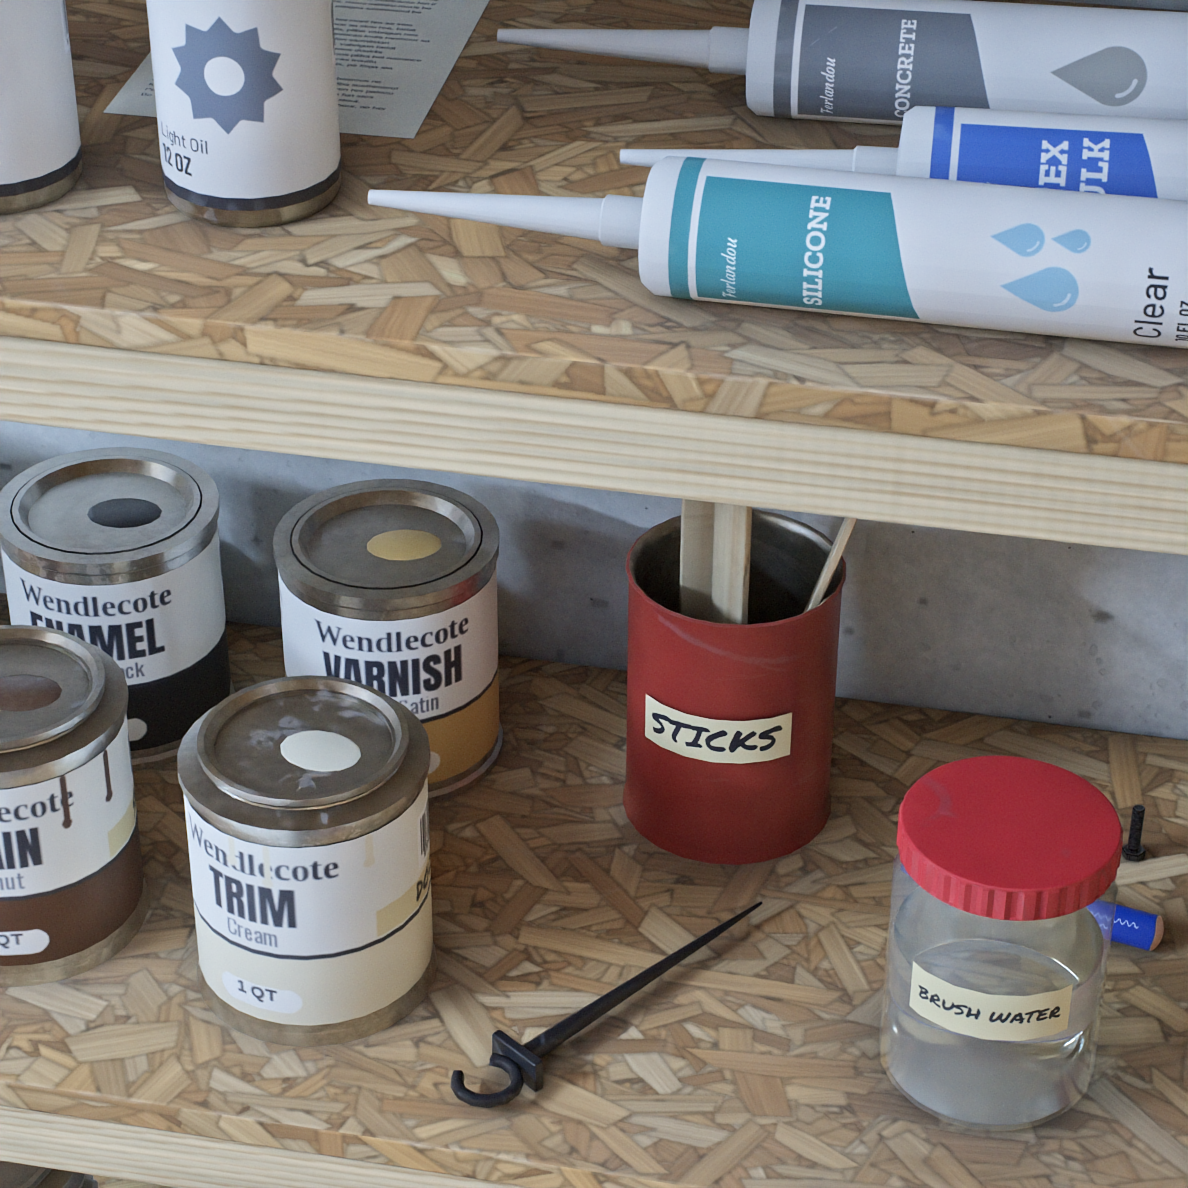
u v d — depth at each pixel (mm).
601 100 1147
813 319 992
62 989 1271
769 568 1363
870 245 964
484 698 1380
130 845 1283
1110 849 1144
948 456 962
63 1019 1255
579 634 1477
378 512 1384
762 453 977
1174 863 1347
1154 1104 1212
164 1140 1228
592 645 1479
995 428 948
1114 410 940
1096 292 953
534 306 1000
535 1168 1184
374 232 1048
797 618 1276
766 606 1375
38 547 1348
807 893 1328
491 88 1156
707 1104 1211
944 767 1189
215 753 1212
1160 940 1291
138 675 1377
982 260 957
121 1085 1220
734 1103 1211
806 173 979
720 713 1299
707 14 1221
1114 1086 1221
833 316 994
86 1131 1235
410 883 1226
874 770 1407
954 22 1097
